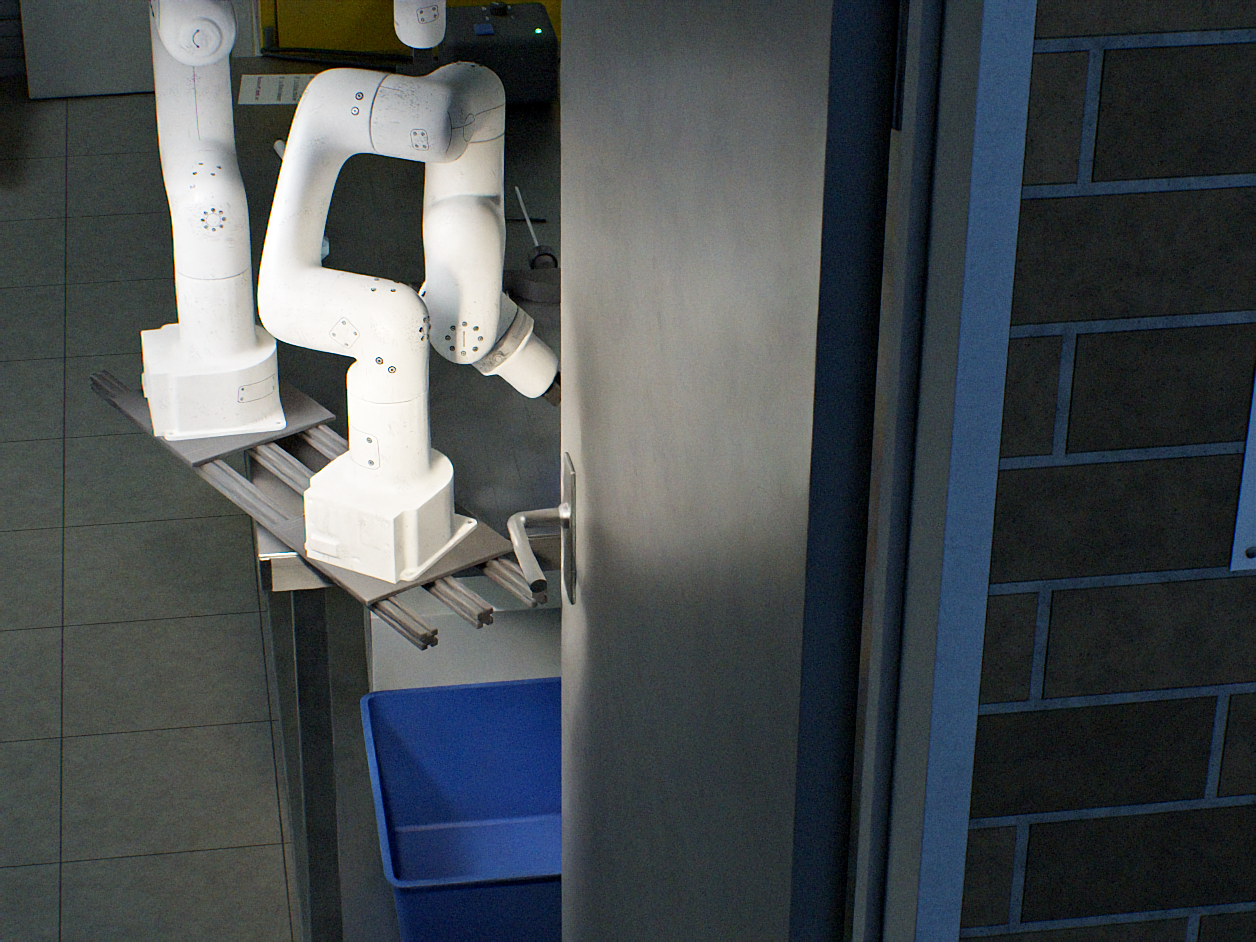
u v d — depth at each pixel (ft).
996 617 5.830
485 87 9.630
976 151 5.319
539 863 12.239
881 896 6.464
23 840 13.441
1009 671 5.900
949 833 6.079
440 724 12.256
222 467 10.329
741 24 6.457
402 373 9.459
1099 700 5.971
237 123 13.111
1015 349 5.535
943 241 5.563
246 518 15.931
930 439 5.768
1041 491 5.701
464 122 9.450
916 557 5.949
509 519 9.362
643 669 8.382
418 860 12.248
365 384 9.492
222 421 10.464
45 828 13.521
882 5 5.698
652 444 7.940
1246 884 6.274
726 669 7.229
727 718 7.269
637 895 8.823
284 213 9.503
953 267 5.504
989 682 5.906
